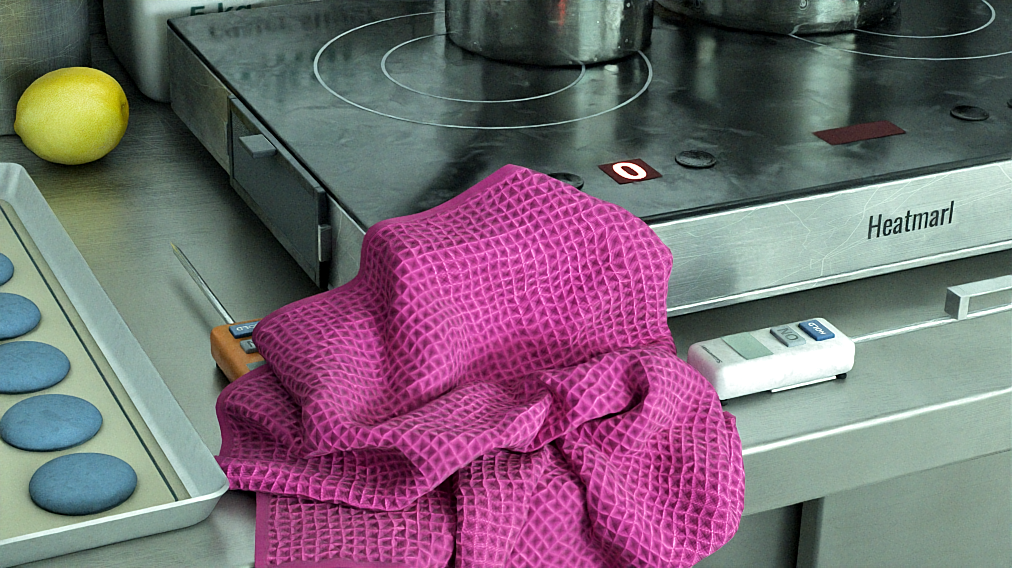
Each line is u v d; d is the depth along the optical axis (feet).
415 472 2.969
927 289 3.728
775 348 3.353
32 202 3.871
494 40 4.017
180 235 3.854
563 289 3.325
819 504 3.575
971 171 3.657
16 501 2.991
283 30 4.166
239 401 3.132
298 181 3.545
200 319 3.550
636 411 3.093
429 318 3.183
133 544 2.923
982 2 4.439
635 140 3.685
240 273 3.715
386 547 2.931
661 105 3.843
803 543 3.645
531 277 3.301
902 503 3.657
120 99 4.069
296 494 2.997
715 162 3.597
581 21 3.975
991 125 3.793
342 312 3.242
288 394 3.151
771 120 3.789
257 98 3.823
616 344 3.387
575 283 3.326
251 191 3.821
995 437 3.437
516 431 3.028
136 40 4.380
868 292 3.711
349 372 3.120
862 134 3.734
